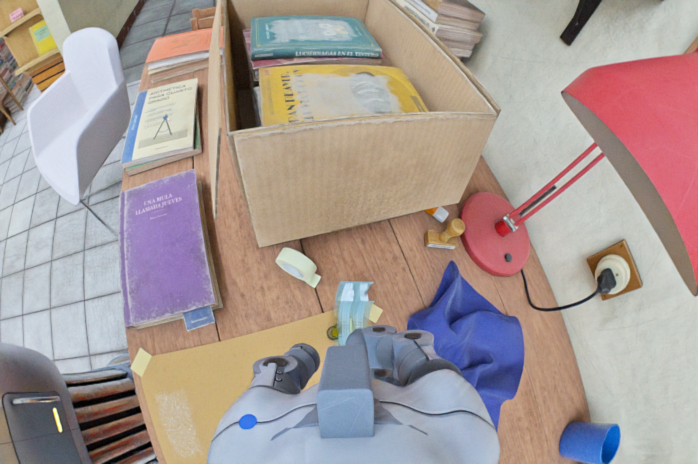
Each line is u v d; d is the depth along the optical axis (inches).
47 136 30.70
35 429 5.83
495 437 2.55
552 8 10.90
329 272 15.79
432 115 8.96
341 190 10.34
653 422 7.32
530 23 13.07
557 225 16.53
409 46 14.19
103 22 56.26
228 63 10.28
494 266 16.83
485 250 17.19
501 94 18.30
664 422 6.41
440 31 15.90
